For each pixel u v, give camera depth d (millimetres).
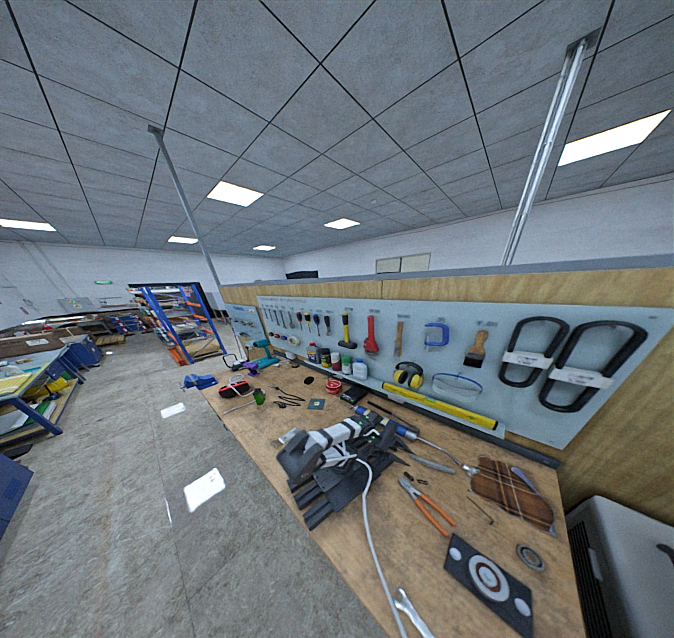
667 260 377
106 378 2795
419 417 945
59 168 1965
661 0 936
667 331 401
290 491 637
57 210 2941
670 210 2804
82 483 1266
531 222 3711
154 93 1261
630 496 577
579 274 456
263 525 999
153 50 1035
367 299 869
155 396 2260
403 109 1472
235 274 7972
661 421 473
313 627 697
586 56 1167
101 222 3533
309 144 1795
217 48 1041
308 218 3861
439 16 955
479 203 3498
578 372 483
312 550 897
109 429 1753
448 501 587
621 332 440
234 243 5797
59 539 982
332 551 491
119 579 836
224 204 3017
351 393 1116
